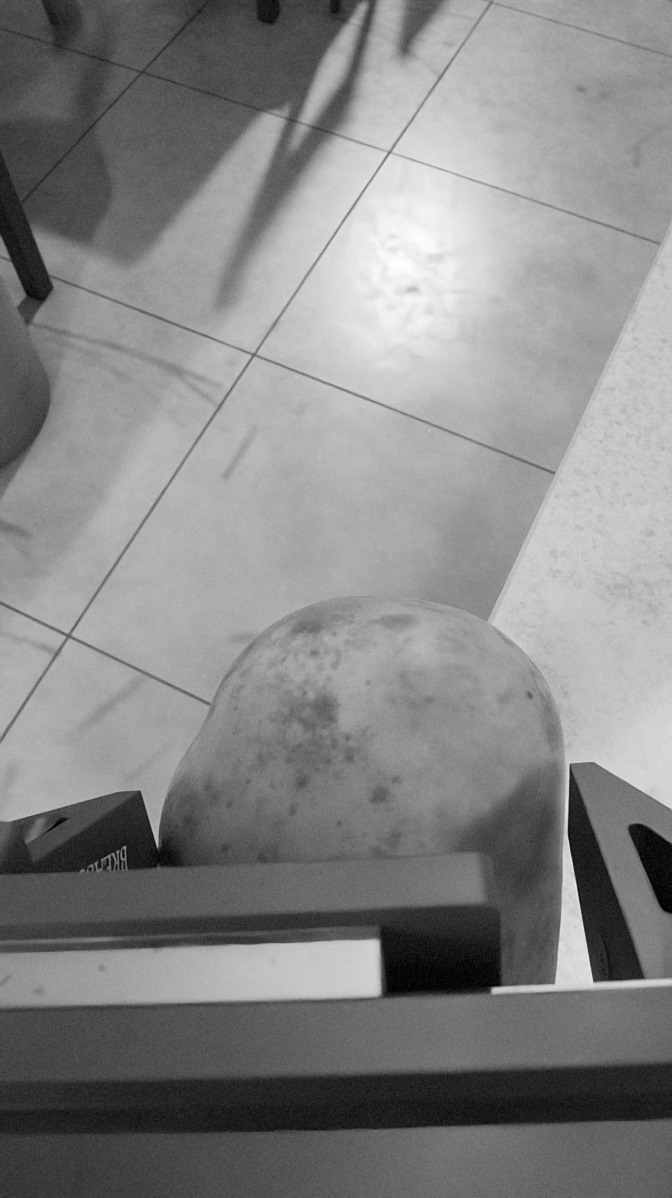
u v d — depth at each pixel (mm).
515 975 135
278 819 132
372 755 133
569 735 245
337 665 142
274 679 146
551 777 142
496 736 136
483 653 144
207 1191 62
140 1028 72
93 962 82
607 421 292
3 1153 67
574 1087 65
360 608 153
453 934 82
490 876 84
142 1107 69
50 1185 64
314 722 139
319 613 154
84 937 84
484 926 81
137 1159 65
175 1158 65
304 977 77
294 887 84
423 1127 65
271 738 141
